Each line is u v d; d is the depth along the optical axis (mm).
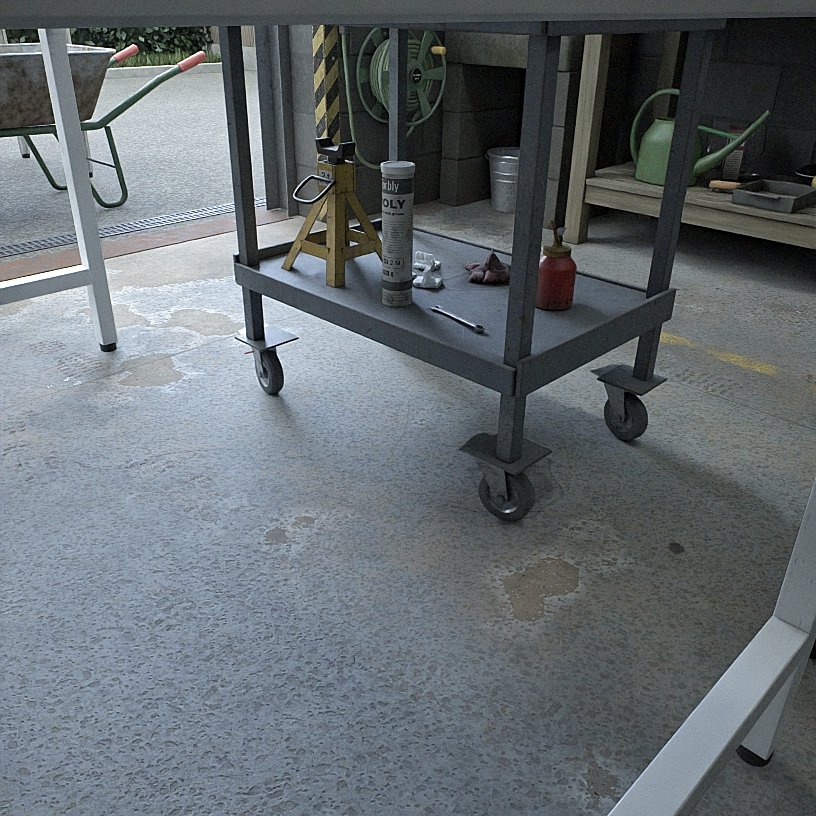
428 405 1712
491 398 1746
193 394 1744
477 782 891
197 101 6494
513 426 1216
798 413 1702
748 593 1182
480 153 3330
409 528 1315
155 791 876
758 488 1437
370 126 3031
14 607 1134
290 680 1020
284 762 911
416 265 1600
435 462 1503
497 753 926
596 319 1367
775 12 266
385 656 1059
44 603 1142
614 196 2683
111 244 2761
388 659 1055
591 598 1168
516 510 1309
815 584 783
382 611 1137
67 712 970
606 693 1008
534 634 1100
